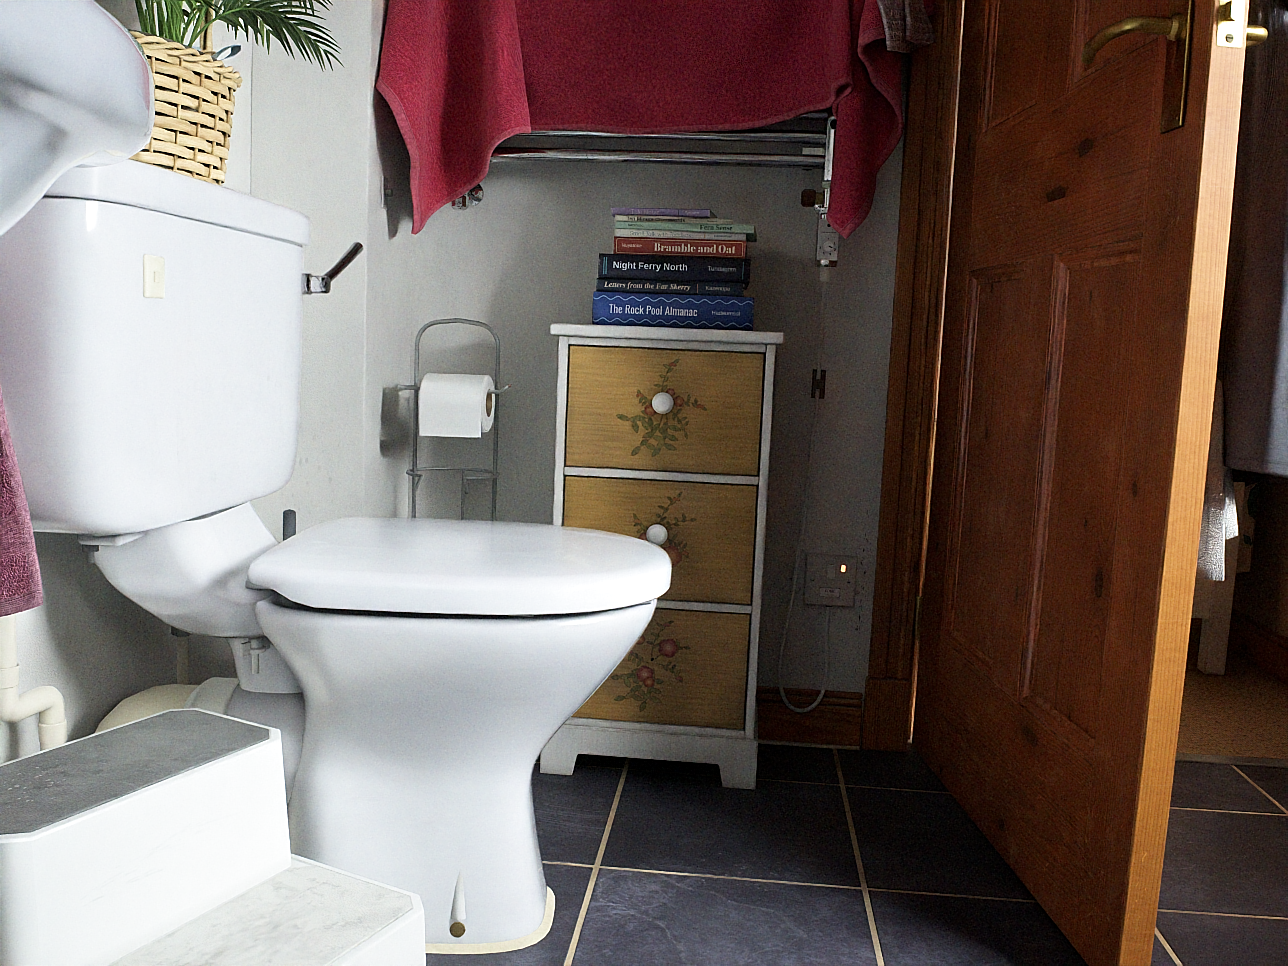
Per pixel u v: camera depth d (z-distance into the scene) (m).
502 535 1.293
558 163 1.841
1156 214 1.118
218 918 0.984
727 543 1.660
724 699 1.688
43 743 1.136
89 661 1.308
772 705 1.893
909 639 1.862
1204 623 2.446
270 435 1.311
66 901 0.872
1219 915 1.343
